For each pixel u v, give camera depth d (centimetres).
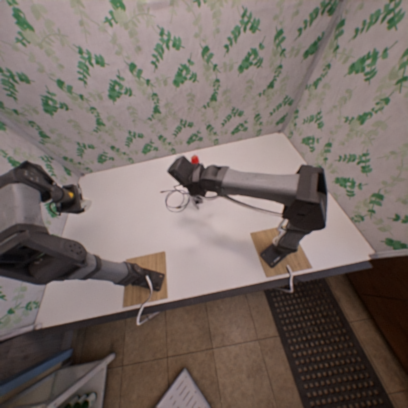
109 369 112.2
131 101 66.0
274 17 51.4
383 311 95.3
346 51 53.2
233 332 114.5
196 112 75.9
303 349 104.9
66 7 42.1
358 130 54.7
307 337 107.7
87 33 46.9
